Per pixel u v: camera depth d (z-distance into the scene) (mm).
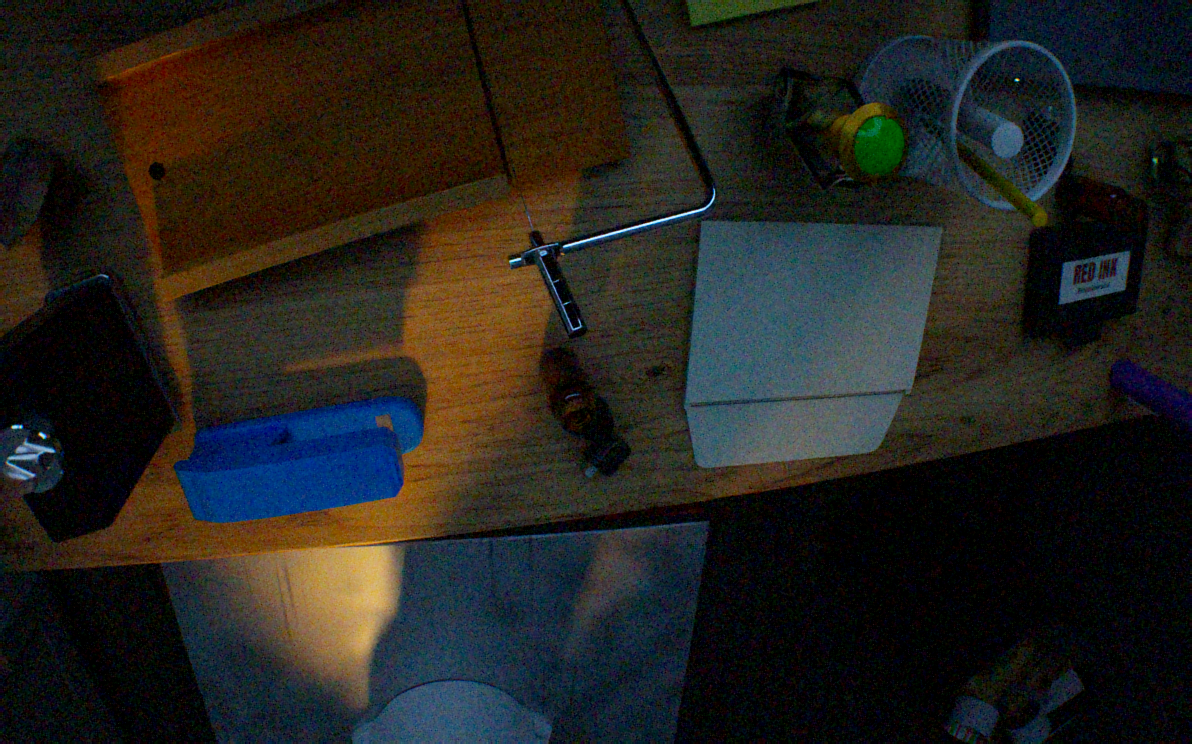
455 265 395
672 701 694
